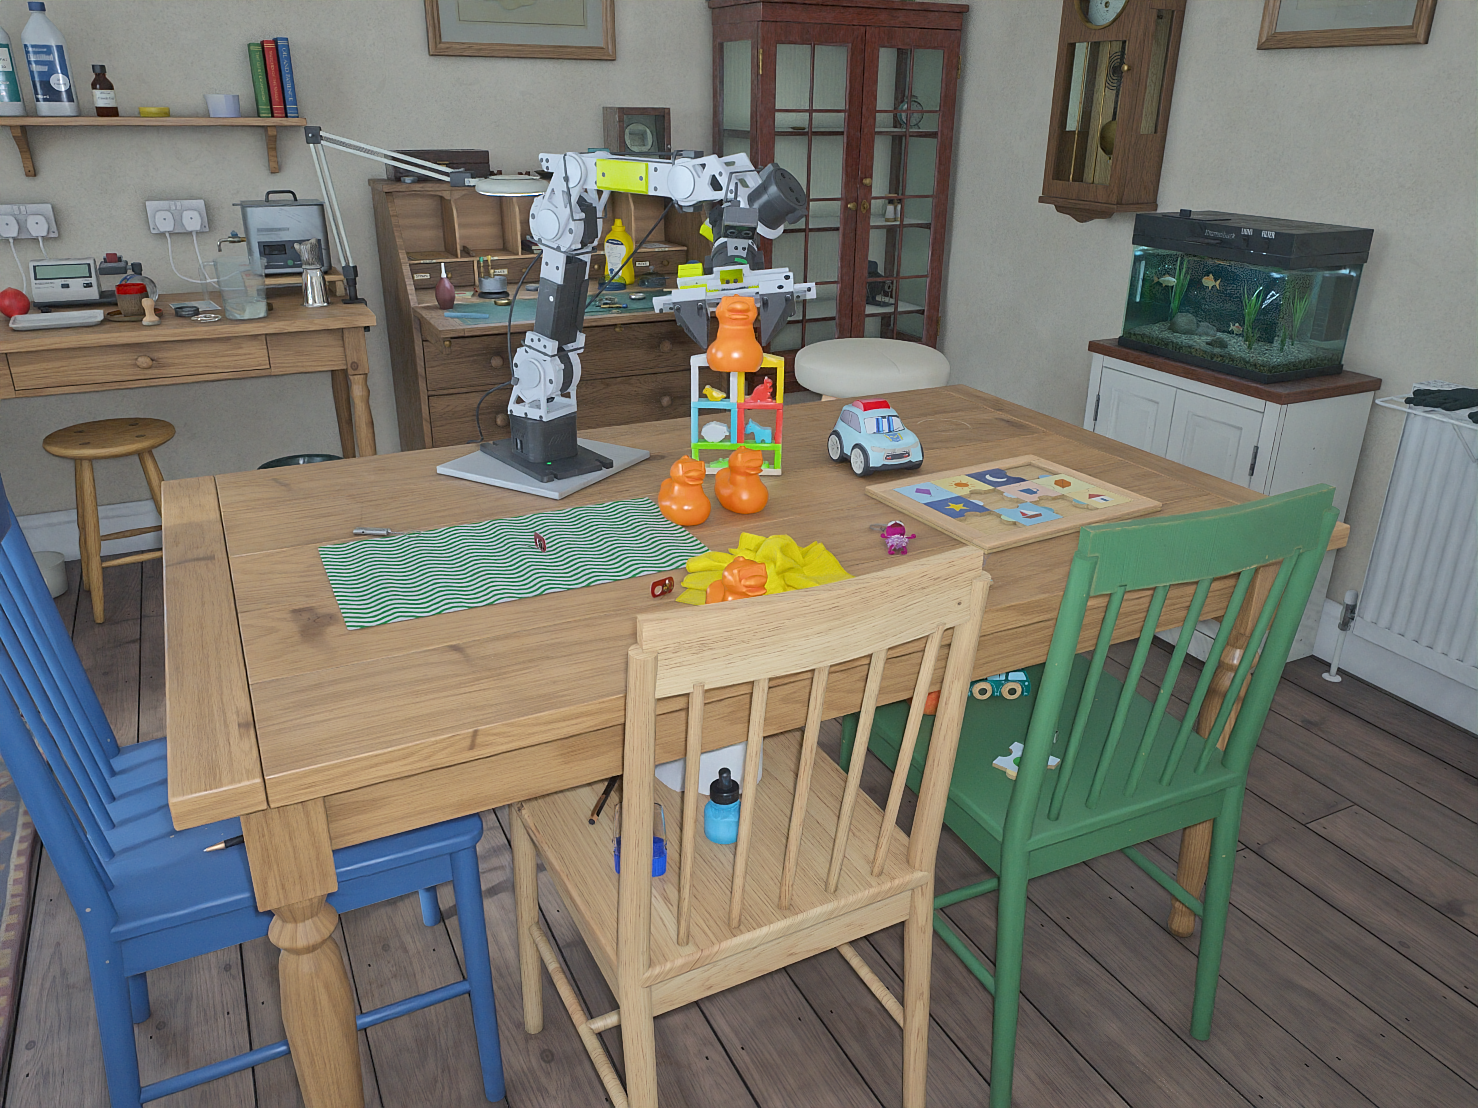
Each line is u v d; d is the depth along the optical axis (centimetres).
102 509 323.9
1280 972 176.3
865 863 130.0
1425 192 236.7
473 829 135.1
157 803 139.2
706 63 359.7
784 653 100.6
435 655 115.0
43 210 290.1
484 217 341.9
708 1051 160.3
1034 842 135.0
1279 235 234.1
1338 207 254.9
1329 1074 157.8
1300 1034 164.6
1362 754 235.7
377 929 182.8
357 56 313.6
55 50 273.4
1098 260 324.4
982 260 371.5
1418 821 213.9
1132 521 118.3
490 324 275.9
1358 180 249.6
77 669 142.8
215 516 151.7
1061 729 158.2
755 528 149.9
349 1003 112.9
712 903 123.2
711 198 138.8
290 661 113.4
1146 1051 161.3
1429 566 236.6
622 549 142.0
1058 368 347.0
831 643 102.5
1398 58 237.2
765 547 132.4
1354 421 251.9
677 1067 157.6
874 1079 156.1
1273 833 209.8
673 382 341.2
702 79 361.0
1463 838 209.1
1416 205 238.8
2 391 256.9
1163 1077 157.0
